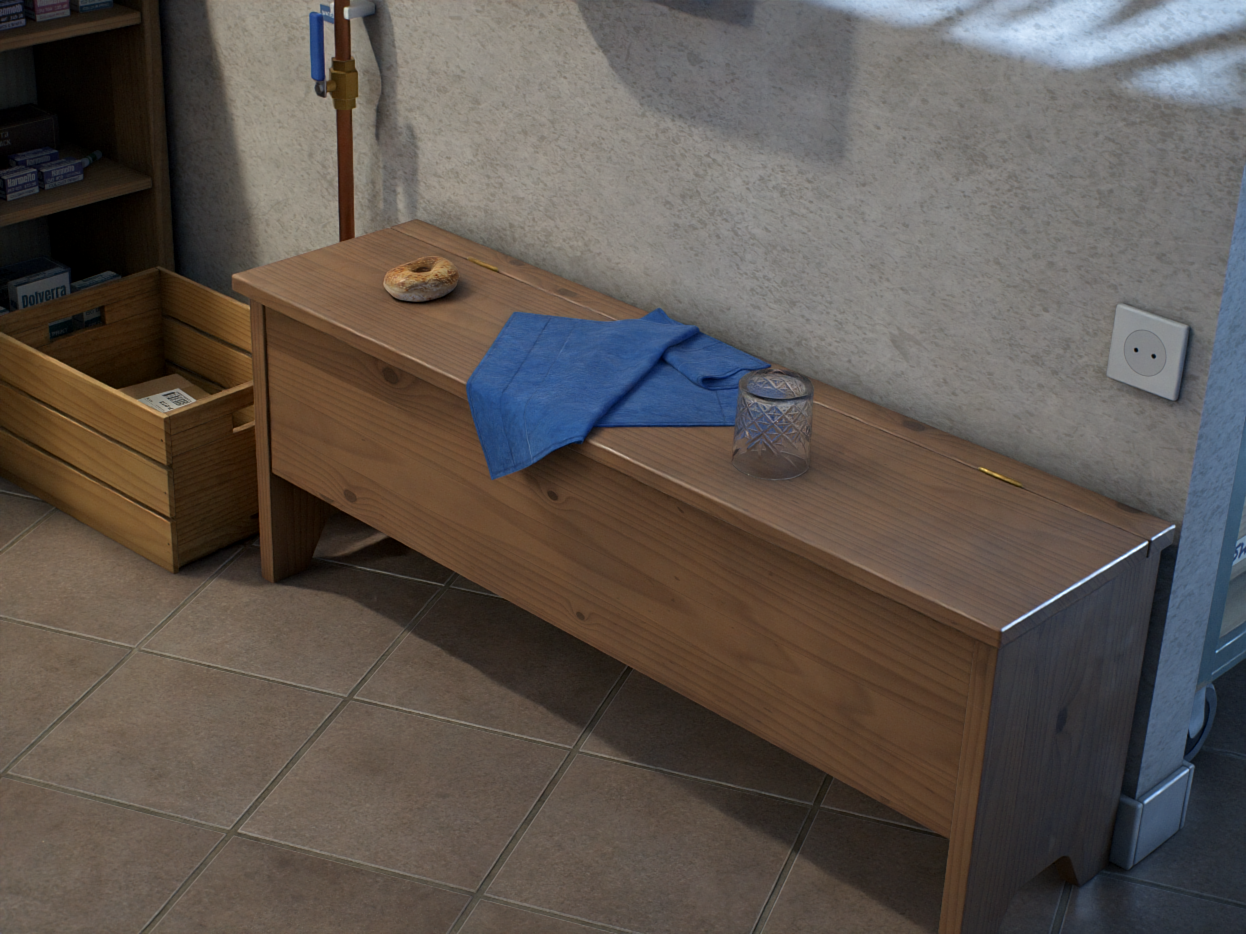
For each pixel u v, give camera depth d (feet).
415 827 8.301
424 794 8.492
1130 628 7.663
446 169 9.783
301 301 9.028
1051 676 7.334
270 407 9.494
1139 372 7.500
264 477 9.674
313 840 8.206
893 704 7.404
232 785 8.499
